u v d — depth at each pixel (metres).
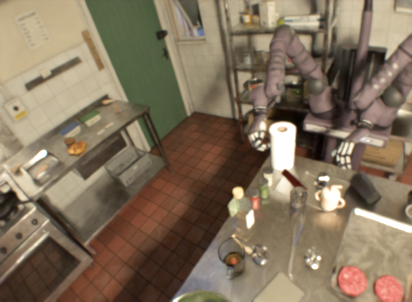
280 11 2.036
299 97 2.169
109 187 2.423
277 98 0.890
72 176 2.331
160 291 1.708
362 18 0.966
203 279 0.859
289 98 2.216
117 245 2.095
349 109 1.279
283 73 0.932
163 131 3.257
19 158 1.861
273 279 0.636
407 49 0.735
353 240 0.838
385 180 1.002
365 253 0.790
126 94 2.621
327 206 0.931
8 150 1.782
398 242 0.784
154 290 1.720
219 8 2.351
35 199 1.484
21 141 1.856
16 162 1.848
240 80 2.805
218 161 2.676
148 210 2.339
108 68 2.353
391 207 0.898
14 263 1.285
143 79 2.756
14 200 1.423
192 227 2.084
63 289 1.675
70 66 2.013
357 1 1.630
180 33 2.930
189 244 1.963
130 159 2.656
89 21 2.041
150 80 2.844
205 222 2.095
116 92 2.509
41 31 1.749
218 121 3.316
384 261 0.750
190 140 3.107
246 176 2.413
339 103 1.358
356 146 1.506
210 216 2.133
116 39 2.335
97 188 2.451
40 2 1.668
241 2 2.182
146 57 2.707
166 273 1.808
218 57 2.770
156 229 2.146
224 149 2.818
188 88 3.419
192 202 2.300
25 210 1.396
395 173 1.889
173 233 2.077
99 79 2.302
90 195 2.390
